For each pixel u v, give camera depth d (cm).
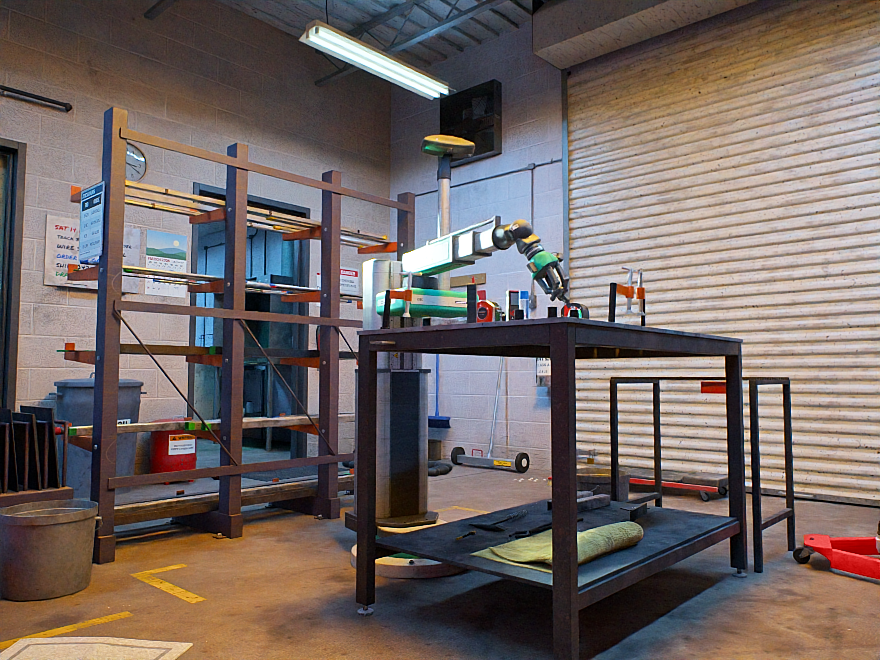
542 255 201.3
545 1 524.6
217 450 662.5
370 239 396.0
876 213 381.7
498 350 256.8
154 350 300.4
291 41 582.5
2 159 431.4
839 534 310.9
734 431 247.1
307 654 175.0
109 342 266.9
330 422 346.2
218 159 304.9
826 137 402.4
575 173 516.9
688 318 451.0
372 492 206.8
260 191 553.1
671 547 202.9
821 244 400.3
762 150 426.4
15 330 416.7
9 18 423.2
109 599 218.0
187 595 221.9
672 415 456.8
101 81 462.8
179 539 298.8
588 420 498.1
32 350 424.3
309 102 593.9
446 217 284.6
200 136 515.5
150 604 213.3
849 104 394.3
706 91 450.8
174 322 493.7
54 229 435.7
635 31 467.2
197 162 512.8
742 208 431.1
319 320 342.9
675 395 455.8
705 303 445.1
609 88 499.8
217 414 726.4
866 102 389.3
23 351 420.6
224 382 310.0
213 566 256.2
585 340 167.0
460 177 601.3
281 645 180.8
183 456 454.8
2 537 218.8
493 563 183.6
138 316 474.5
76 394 402.7
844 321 389.7
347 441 608.7
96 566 255.9
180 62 506.2
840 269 392.4
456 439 588.8
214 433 315.6
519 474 502.0
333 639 185.1
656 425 322.2
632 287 197.1
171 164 497.4
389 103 667.4
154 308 280.1
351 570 251.3
